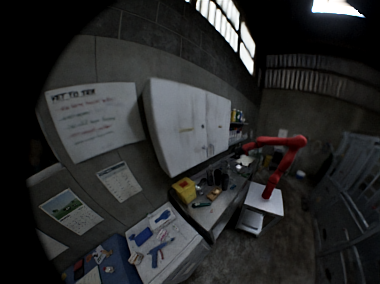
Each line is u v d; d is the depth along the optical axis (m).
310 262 0.613
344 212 0.593
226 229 1.256
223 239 1.106
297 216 1.378
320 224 0.955
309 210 1.452
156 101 0.293
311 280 0.401
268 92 2.214
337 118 1.324
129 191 0.437
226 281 0.599
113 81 0.165
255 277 0.625
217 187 0.917
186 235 0.529
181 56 0.371
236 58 0.817
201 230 1.061
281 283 0.499
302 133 2.193
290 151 0.572
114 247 0.244
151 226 0.476
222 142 0.939
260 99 2.419
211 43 0.454
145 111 0.381
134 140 0.400
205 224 0.592
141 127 0.412
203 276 0.634
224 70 0.778
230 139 1.320
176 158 0.520
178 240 0.484
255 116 2.481
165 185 0.729
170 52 0.299
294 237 1.026
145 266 0.264
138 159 0.463
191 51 0.394
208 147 0.766
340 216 0.633
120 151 0.344
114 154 0.314
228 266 0.767
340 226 0.560
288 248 0.893
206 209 0.715
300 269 0.581
